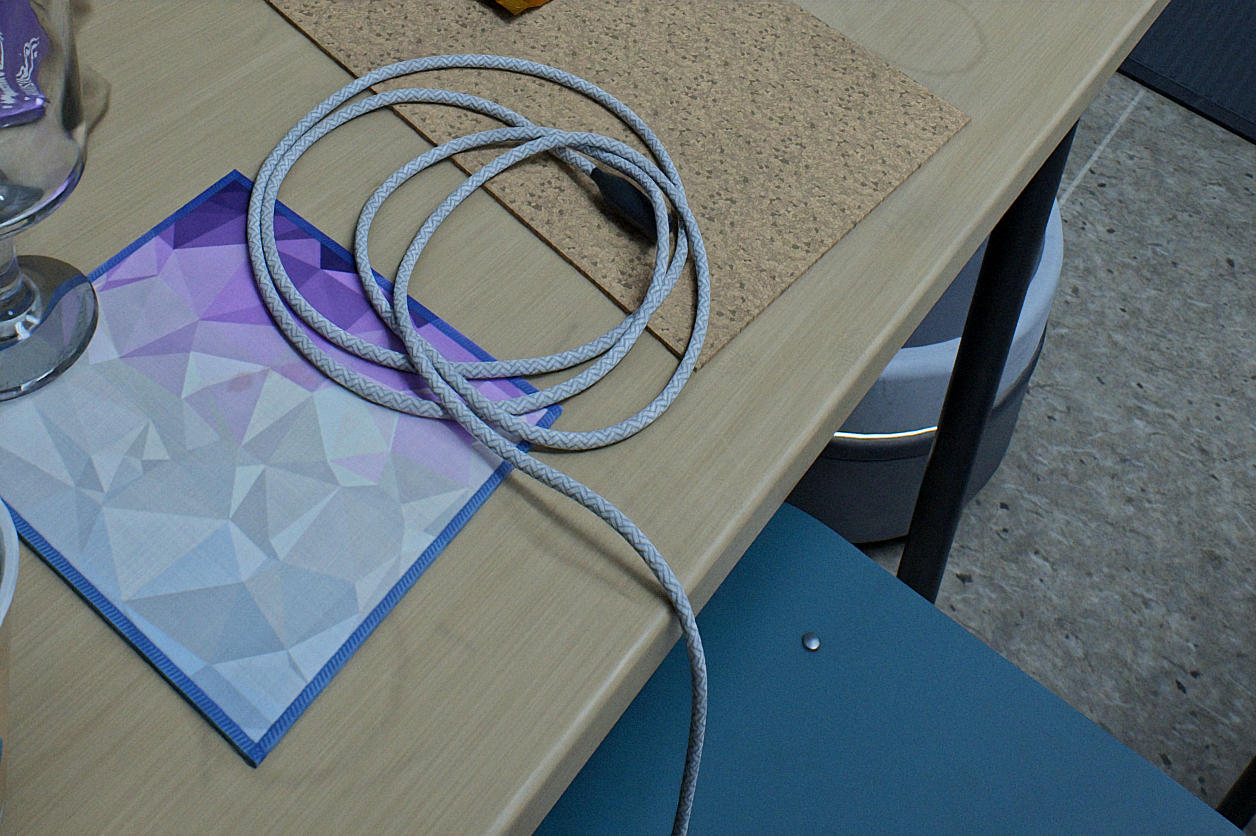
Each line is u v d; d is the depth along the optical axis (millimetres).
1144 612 1430
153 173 615
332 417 525
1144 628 1416
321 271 580
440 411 528
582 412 544
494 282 590
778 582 840
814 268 621
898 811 753
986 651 821
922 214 657
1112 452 1581
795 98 708
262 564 477
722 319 587
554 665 464
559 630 474
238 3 715
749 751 767
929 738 782
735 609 826
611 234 617
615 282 596
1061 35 786
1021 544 1472
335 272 581
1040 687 808
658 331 578
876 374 603
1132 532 1502
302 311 556
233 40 692
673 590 483
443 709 449
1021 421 1598
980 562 1448
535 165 646
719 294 598
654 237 608
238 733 433
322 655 455
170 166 620
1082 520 1505
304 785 426
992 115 722
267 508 493
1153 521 1517
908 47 759
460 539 495
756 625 819
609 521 489
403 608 473
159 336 545
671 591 484
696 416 550
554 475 500
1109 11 811
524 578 487
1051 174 1006
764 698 789
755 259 617
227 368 537
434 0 734
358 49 695
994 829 751
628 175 632
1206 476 1573
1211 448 1605
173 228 589
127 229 588
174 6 707
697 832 733
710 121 686
